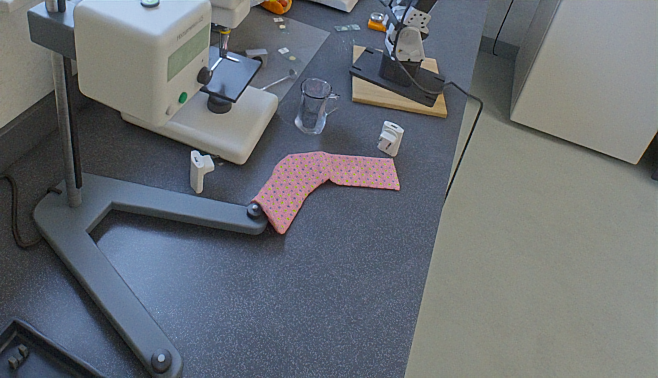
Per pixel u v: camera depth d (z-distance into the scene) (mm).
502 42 3039
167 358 663
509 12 2951
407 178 1025
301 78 1260
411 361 1582
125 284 751
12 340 702
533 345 1662
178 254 837
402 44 1188
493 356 1620
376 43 1427
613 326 1744
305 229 902
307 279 824
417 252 886
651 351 1686
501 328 1698
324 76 1276
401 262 867
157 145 1030
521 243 1985
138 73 572
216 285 800
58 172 949
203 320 754
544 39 2306
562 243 2005
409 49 1197
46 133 1016
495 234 2007
